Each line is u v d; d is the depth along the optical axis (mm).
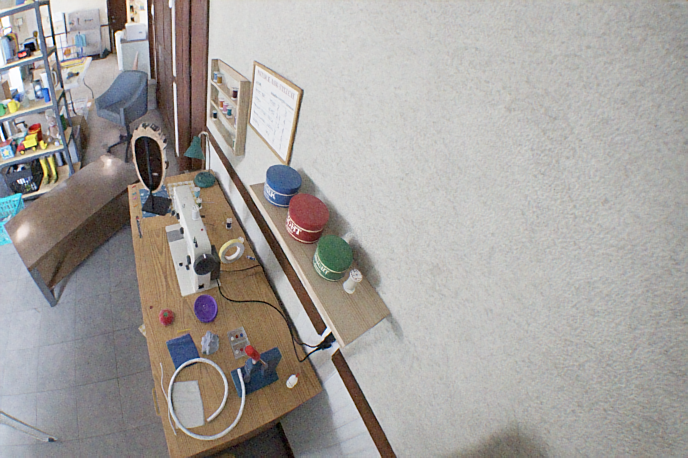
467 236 308
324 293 536
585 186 122
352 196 585
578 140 125
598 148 104
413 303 430
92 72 6366
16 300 1678
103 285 1888
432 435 351
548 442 133
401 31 363
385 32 398
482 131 261
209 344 852
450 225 340
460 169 310
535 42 152
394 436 461
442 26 283
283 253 961
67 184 2045
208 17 1312
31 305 1673
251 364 689
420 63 345
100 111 2925
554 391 142
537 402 162
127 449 1118
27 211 1779
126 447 1125
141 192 1494
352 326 476
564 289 148
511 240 230
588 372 105
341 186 618
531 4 142
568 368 130
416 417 402
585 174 121
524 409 179
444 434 322
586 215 123
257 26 862
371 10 413
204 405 738
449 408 322
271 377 794
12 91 2910
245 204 1278
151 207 1391
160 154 1264
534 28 148
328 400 760
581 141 122
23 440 1012
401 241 455
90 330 1614
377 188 504
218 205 1444
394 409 471
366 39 448
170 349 865
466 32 246
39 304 1692
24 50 1750
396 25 369
